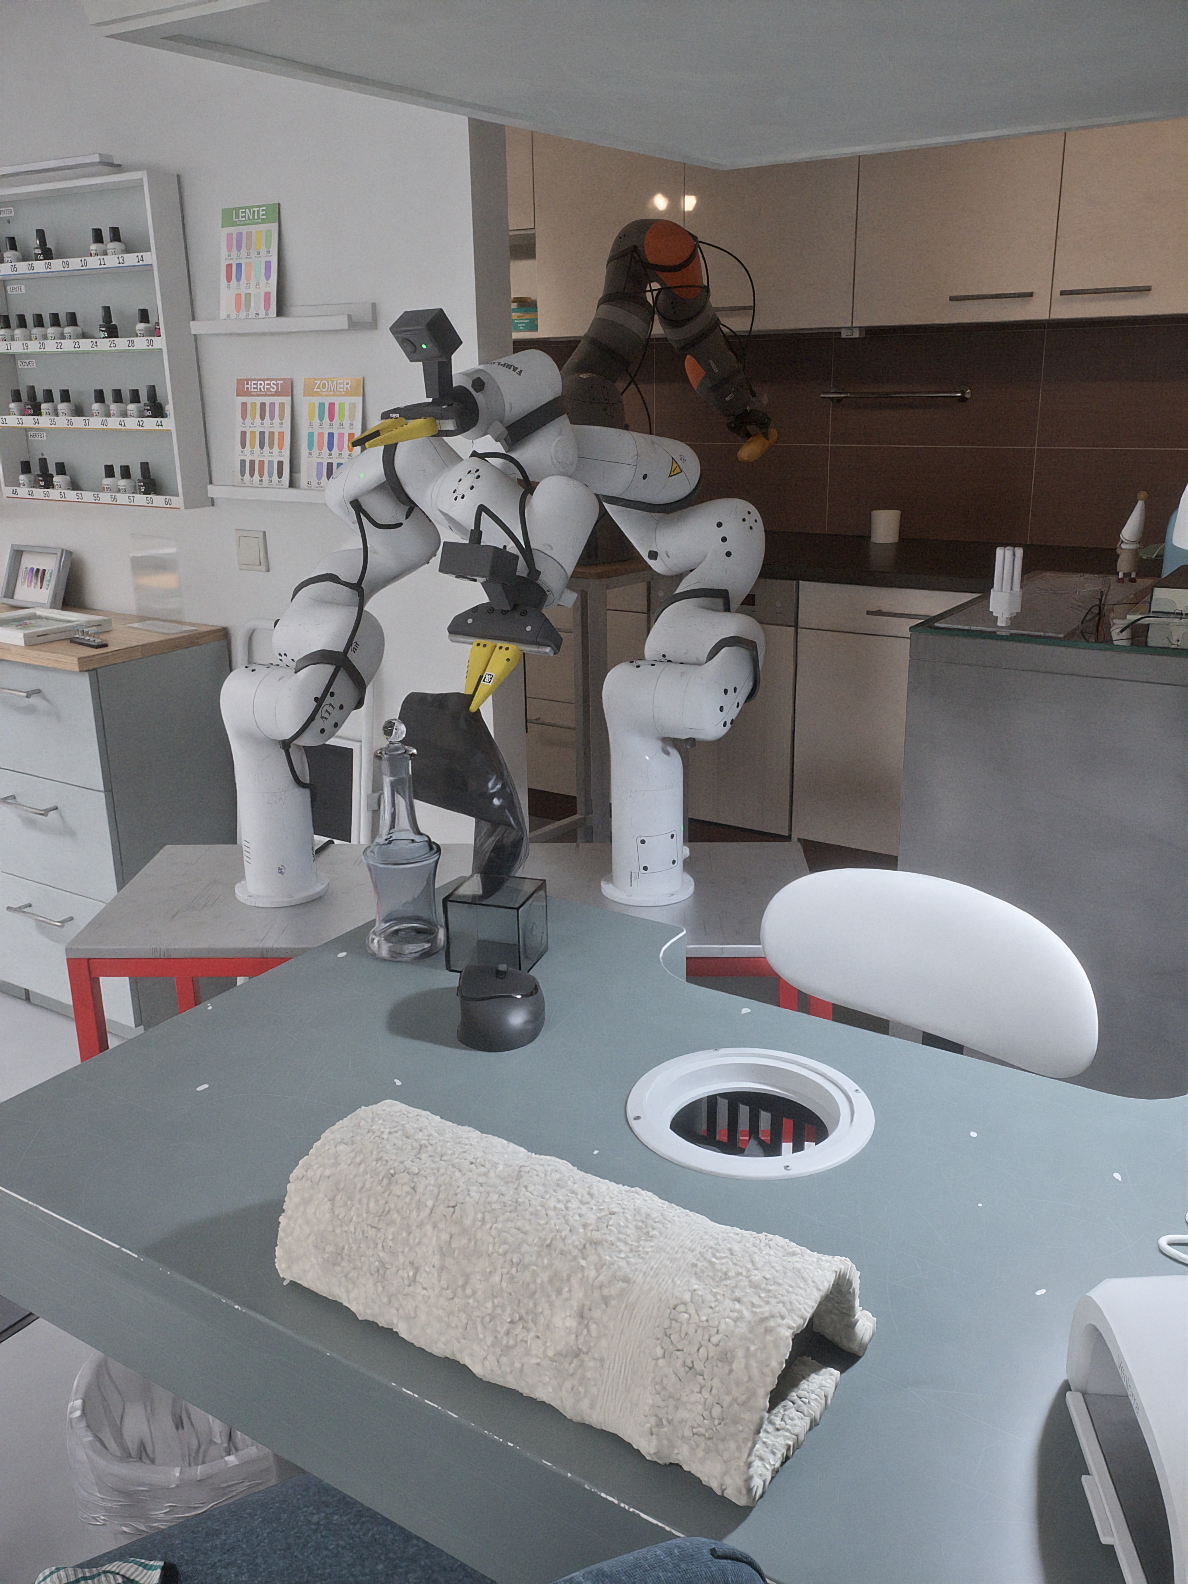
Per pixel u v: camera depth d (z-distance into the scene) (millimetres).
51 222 2801
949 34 753
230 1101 1099
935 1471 724
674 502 1839
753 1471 693
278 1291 873
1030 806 1987
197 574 2848
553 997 1267
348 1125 895
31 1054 2867
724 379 3504
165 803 2763
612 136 1052
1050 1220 929
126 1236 932
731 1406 696
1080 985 1247
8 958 2990
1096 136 3102
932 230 3350
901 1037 2208
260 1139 1044
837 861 3739
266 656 2796
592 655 3265
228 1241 924
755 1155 1103
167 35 704
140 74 2569
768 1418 749
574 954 1359
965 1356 806
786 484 4112
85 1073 1149
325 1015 1241
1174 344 3436
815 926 1448
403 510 1807
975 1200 952
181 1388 924
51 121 2733
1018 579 1964
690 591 1824
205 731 2821
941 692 2017
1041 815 1982
